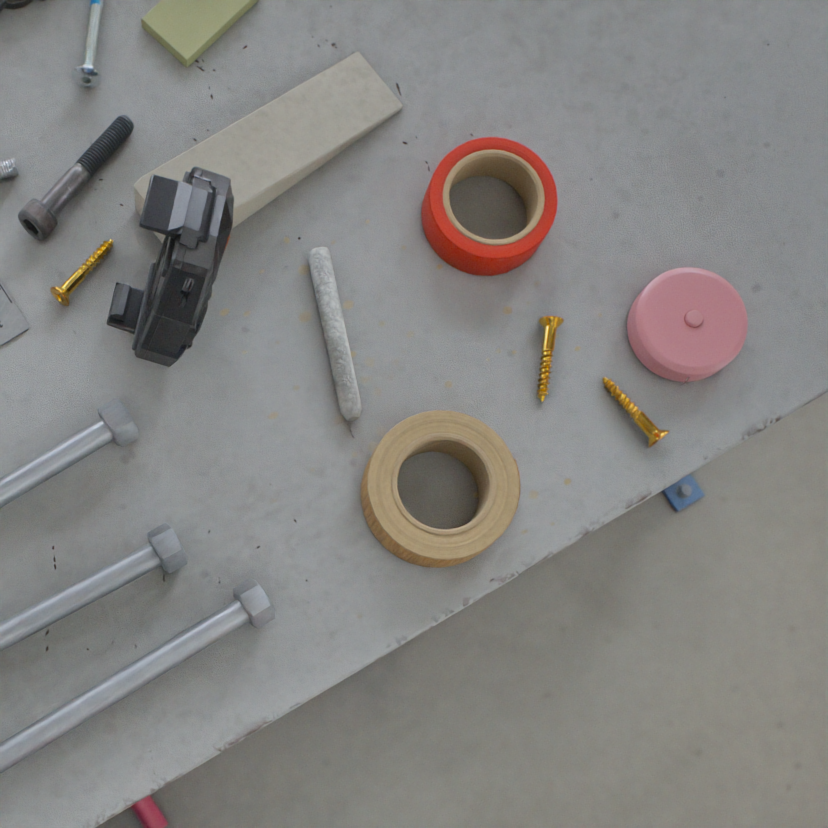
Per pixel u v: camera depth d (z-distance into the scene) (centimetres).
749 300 49.2
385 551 47.8
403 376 48.8
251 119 49.0
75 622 47.5
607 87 50.5
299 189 49.9
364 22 51.0
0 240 49.6
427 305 49.2
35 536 47.9
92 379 48.8
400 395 48.7
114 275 49.4
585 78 50.6
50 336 49.1
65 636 47.4
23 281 49.4
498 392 48.7
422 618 47.5
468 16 51.0
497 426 48.5
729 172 50.0
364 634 47.4
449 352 49.0
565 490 48.2
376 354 49.0
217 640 46.4
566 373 48.8
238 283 49.4
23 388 48.8
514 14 51.0
